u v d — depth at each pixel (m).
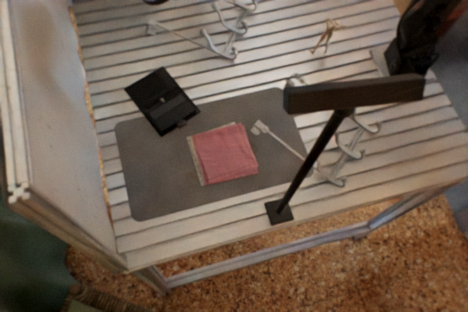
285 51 1.207
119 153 1.055
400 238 1.915
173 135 1.081
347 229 1.696
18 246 1.482
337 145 1.090
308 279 1.824
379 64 1.188
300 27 1.253
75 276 1.794
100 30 1.210
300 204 1.029
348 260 1.864
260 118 1.112
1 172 0.428
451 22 2.168
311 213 1.013
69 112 0.825
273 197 1.038
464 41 2.384
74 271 1.802
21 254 1.501
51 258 1.702
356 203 1.028
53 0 0.997
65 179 0.683
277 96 1.141
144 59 1.182
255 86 1.169
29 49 0.652
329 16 1.264
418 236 1.922
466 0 2.018
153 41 1.203
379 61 1.192
